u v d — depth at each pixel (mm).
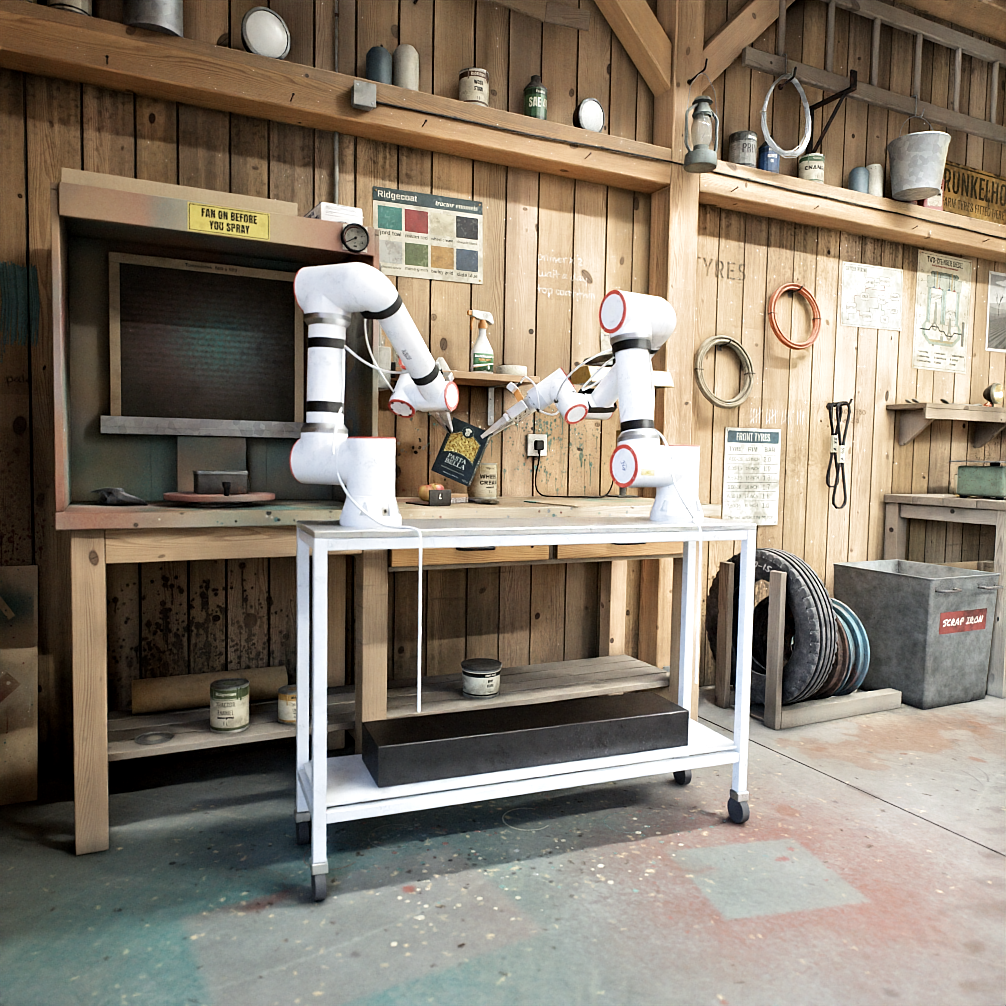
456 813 2281
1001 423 4182
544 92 2947
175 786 2429
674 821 2255
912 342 4058
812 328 3753
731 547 3623
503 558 2455
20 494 2397
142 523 1979
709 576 3577
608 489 3313
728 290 3521
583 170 3044
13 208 2343
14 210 2344
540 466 3167
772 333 3647
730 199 3352
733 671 3290
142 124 2475
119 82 2384
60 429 1924
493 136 2841
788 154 3333
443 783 1948
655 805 2357
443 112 2754
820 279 3755
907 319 4031
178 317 2398
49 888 1854
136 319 2348
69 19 2257
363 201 2790
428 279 2913
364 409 2325
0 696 2321
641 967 1605
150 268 2357
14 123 2330
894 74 3880
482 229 2990
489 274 3017
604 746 2132
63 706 2484
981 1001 1522
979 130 3898
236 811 2268
